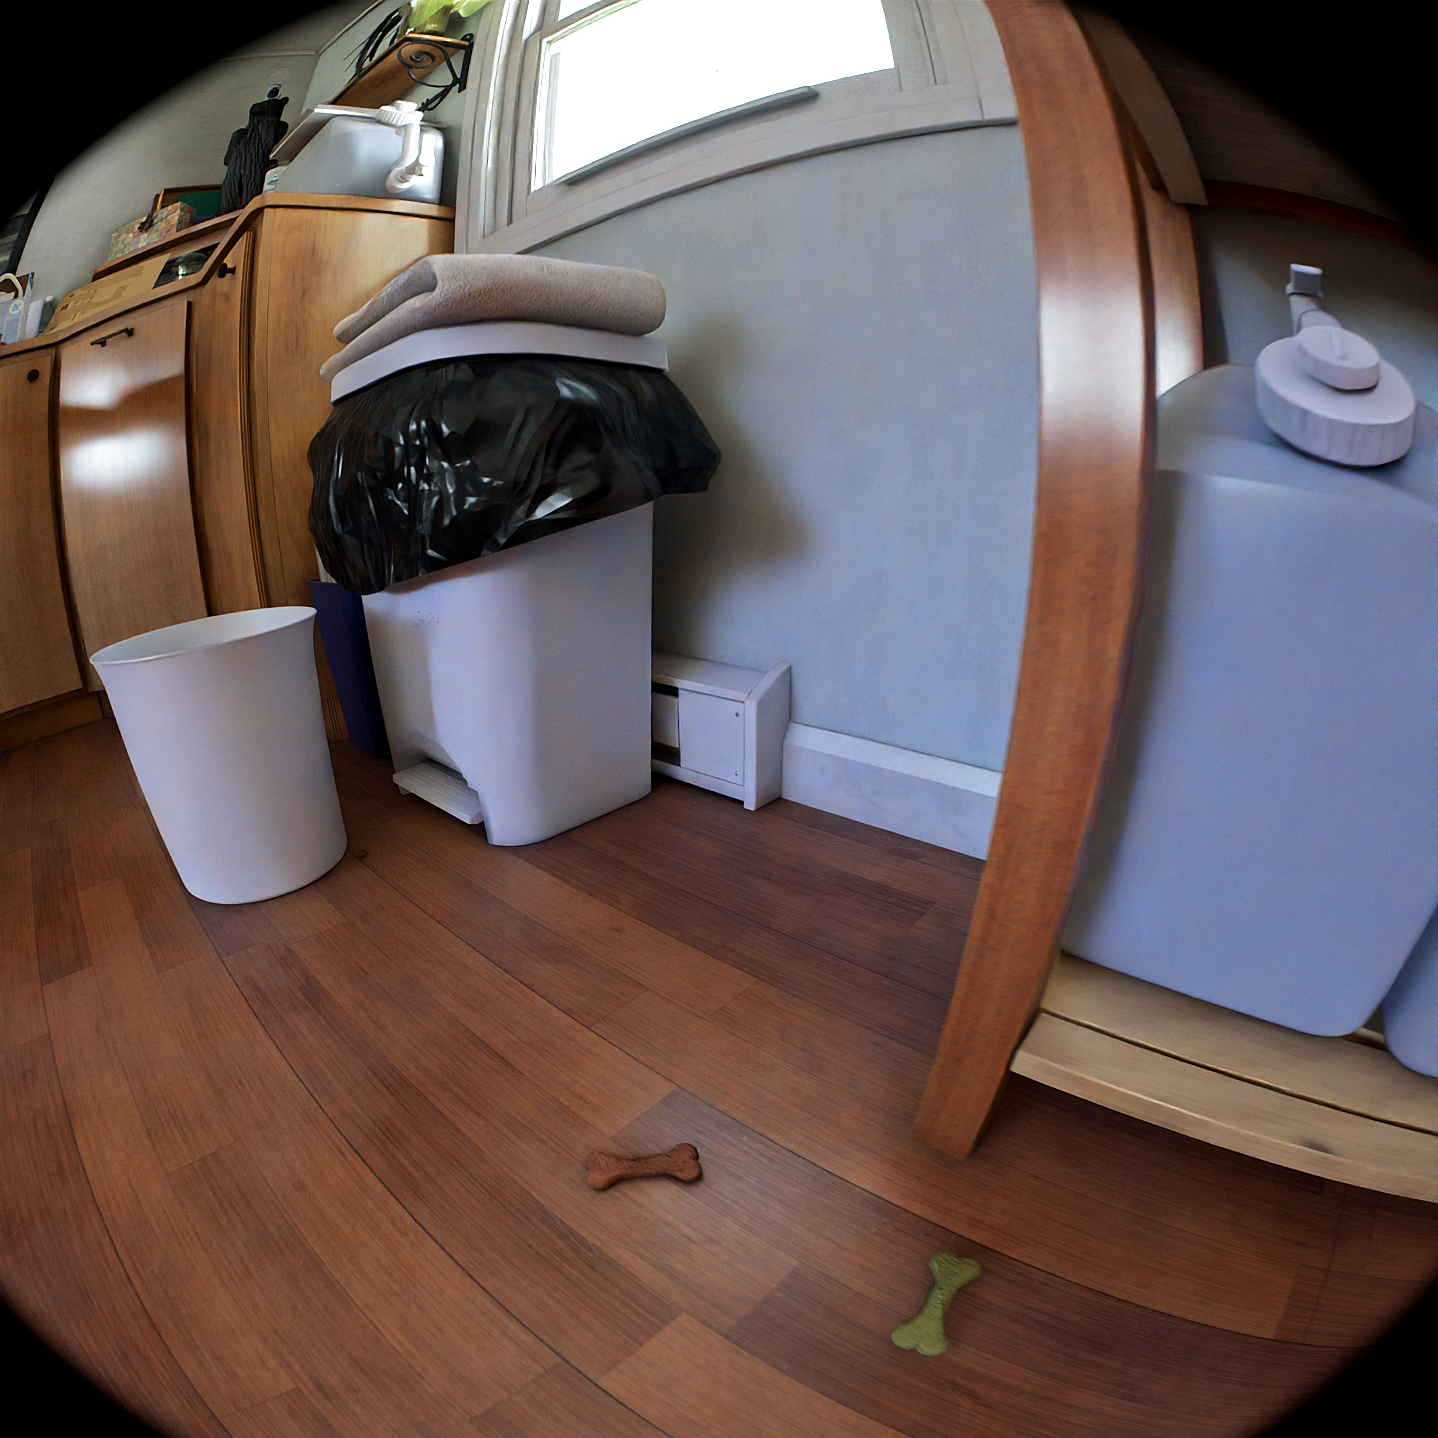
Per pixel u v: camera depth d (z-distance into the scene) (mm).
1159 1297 252
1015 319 515
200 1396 170
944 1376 235
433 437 537
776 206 599
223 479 947
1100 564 229
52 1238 232
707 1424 218
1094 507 222
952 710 712
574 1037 493
